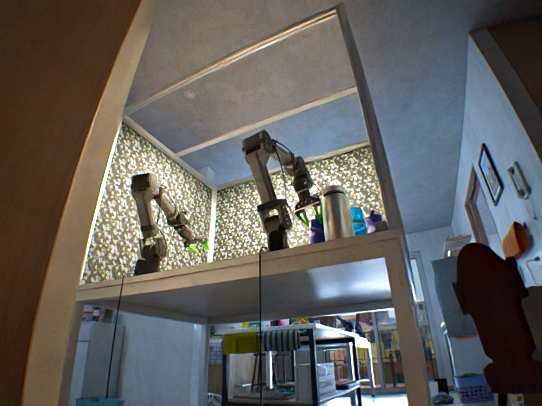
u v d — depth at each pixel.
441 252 4.580
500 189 1.972
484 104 1.913
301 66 2.074
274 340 1.785
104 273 1.399
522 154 1.520
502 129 1.718
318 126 2.625
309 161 2.102
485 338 1.076
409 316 0.640
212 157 2.991
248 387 4.133
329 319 2.302
